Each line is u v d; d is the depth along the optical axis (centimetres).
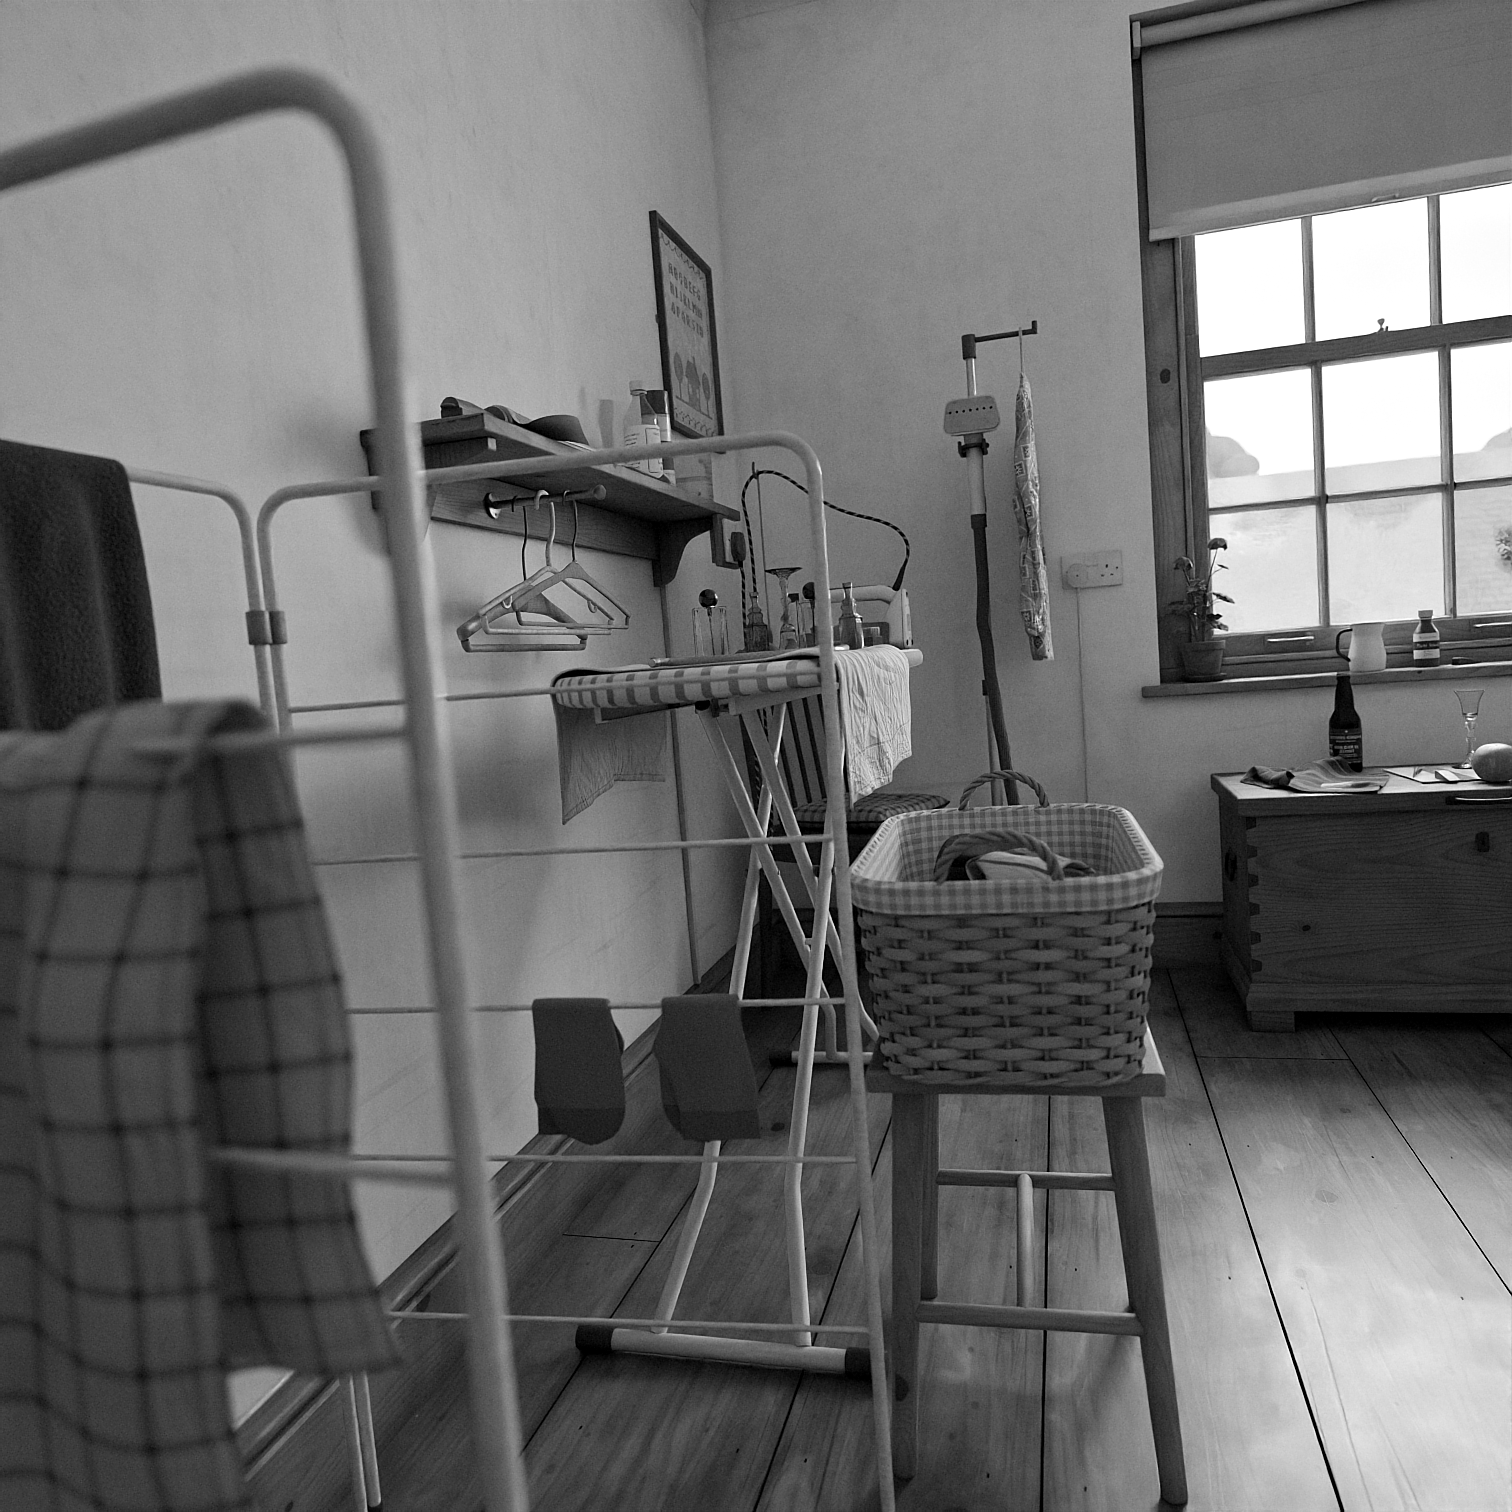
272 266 121.8
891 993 107.7
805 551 297.4
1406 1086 201.2
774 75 286.7
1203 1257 152.1
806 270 289.7
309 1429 114.6
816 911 173.1
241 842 41.0
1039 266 274.8
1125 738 281.0
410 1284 133.4
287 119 125.5
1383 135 258.6
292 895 40.8
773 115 287.8
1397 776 241.7
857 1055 100.1
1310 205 263.2
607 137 219.9
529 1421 129.4
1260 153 265.5
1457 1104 192.4
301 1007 41.0
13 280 90.9
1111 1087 106.9
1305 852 228.0
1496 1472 110.6
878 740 149.8
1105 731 282.1
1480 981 222.0
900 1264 115.2
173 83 109.1
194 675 107.7
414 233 149.9
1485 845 219.1
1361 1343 131.6
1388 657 271.8
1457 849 220.6
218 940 41.4
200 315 111.0
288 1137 41.2
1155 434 280.7
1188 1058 222.2
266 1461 108.5
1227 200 268.4
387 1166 37.8
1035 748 287.1
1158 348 278.4
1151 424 280.7
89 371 97.7
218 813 40.9
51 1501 42.1
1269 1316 138.1
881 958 107.6
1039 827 144.6
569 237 199.5
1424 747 263.7
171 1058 37.9
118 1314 38.7
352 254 136.1
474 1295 36.5
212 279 112.8
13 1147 41.3
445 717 151.0
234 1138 42.1
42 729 79.6
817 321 290.3
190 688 107.1
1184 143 269.5
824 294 289.1
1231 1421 120.5
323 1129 41.0
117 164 101.9
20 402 91.0
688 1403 130.3
